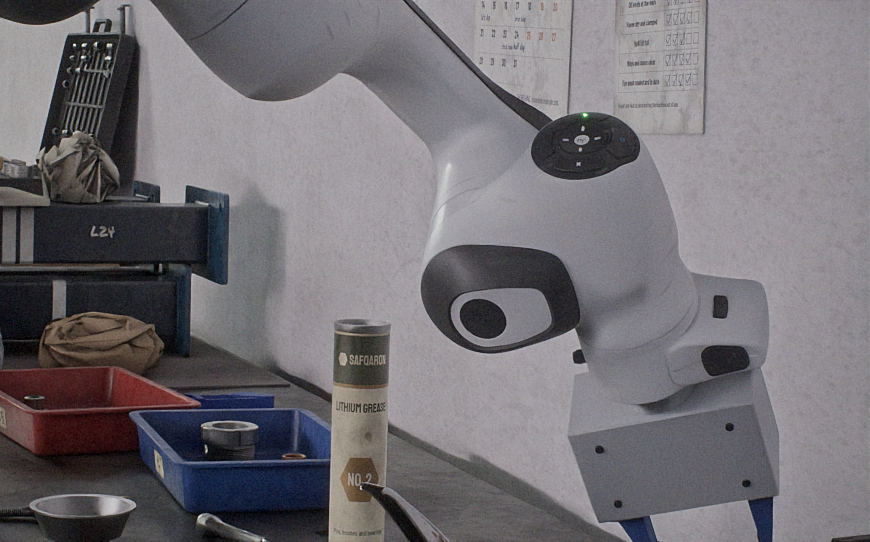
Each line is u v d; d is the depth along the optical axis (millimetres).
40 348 3198
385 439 1953
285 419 2643
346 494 1939
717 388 1428
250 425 2560
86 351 3189
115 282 3468
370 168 3103
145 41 4461
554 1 2479
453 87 1418
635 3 2279
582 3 2412
